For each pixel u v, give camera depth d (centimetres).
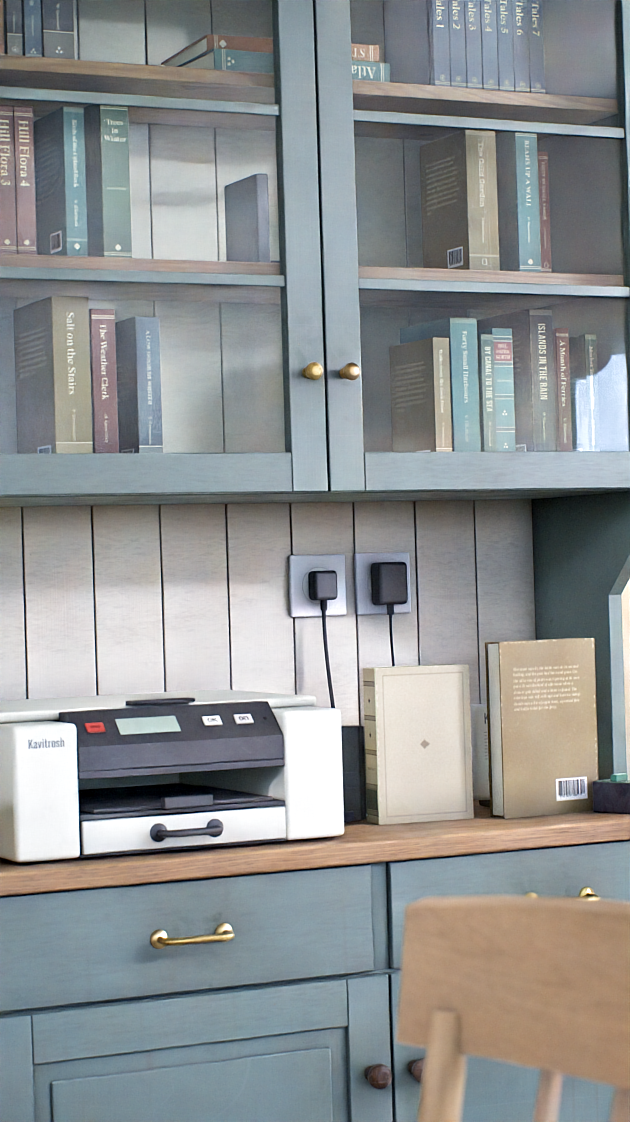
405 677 296.4
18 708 276.9
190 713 274.9
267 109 286.3
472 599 332.6
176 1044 265.1
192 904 268.0
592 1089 289.5
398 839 278.9
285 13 287.2
